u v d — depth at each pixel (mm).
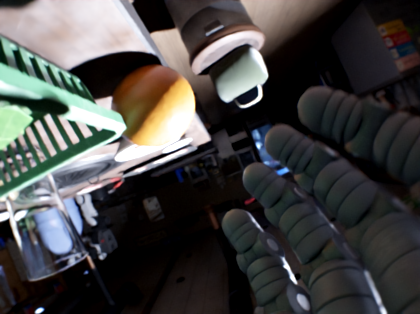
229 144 6276
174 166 2470
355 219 72
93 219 2796
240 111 5196
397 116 54
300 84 4682
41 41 110
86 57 147
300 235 98
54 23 103
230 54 854
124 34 142
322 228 95
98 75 178
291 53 2479
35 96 77
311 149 98
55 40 115
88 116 118
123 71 190
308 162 97
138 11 998
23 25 92
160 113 174
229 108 4361
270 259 109
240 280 2607
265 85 3612
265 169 127
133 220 7130
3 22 83
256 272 107
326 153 91
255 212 6641
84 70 161
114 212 7190
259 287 102
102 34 132
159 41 1340
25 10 85
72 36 120
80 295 4232
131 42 155
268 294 96
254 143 6155
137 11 995
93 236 2773
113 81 199
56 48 122
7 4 76
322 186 88
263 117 6153
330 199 83
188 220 6775
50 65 119
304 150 99
